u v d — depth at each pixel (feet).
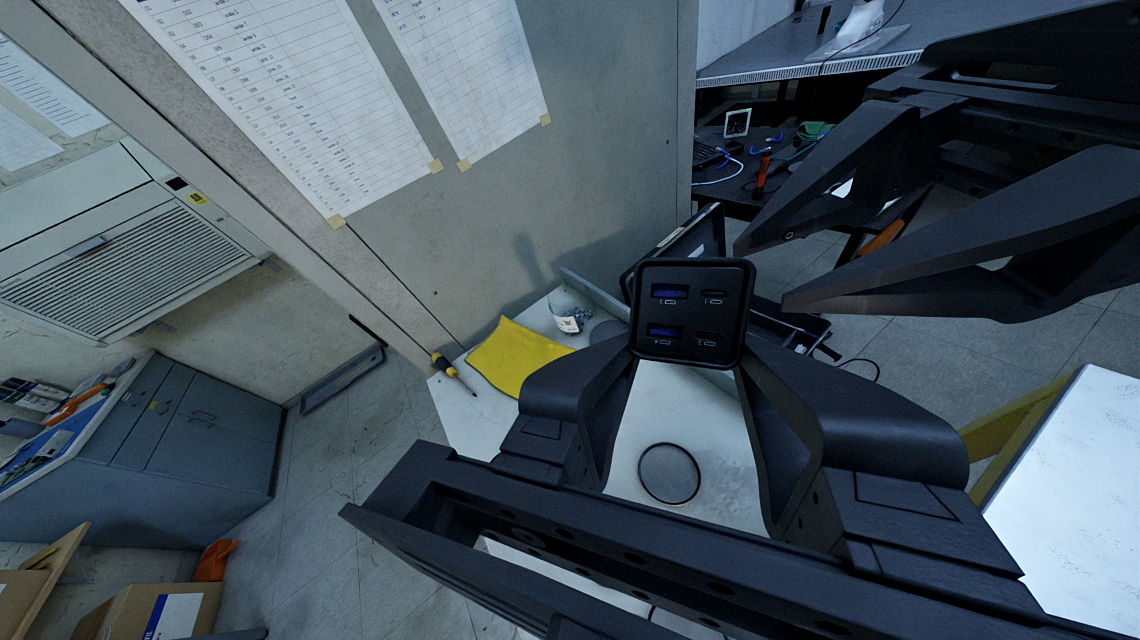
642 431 1.478
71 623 3.975
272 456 6.303
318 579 4.504
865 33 4.292
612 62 1.917
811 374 0.241
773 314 3.285
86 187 4.013
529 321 2.302
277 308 6.376
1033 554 0.870
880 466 0.169
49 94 3.828
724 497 1.202
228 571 5.084
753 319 3.276
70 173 3.975
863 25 4.236
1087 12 0.301
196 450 5.132
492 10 1.464
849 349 4.255
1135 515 0.858
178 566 5.193
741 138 4.334
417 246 1.851
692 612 0.206
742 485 1.207
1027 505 0.933
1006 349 3.672
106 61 1.000
